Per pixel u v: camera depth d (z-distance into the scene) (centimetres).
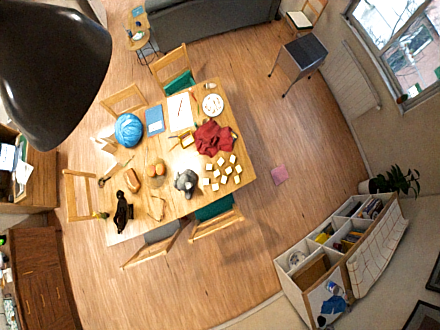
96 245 150.0
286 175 186.0
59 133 24.2
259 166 189.6
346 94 191.7
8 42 11.7
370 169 185.9
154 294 141.1
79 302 123.3
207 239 163.4
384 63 134.7
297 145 199.6
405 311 44.3
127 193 103.5
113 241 92.7
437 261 45.7
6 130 92.6
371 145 177.3
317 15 193.1
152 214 100.7
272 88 223.5
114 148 109.0
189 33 217.7
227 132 114.2
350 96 185.7
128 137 99.0
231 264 156.4
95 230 155.2
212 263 156.0
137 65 227.8
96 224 157.5
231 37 250.7
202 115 123.8
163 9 171.9
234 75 227.0
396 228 95.0
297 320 100.4
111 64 228.5
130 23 198.6
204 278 150.7
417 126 105.0
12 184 92.2
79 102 25.8
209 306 141.4
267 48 247.3
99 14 228.0
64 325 89.6
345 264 90.6
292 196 180.4
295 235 167.0
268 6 228.7
